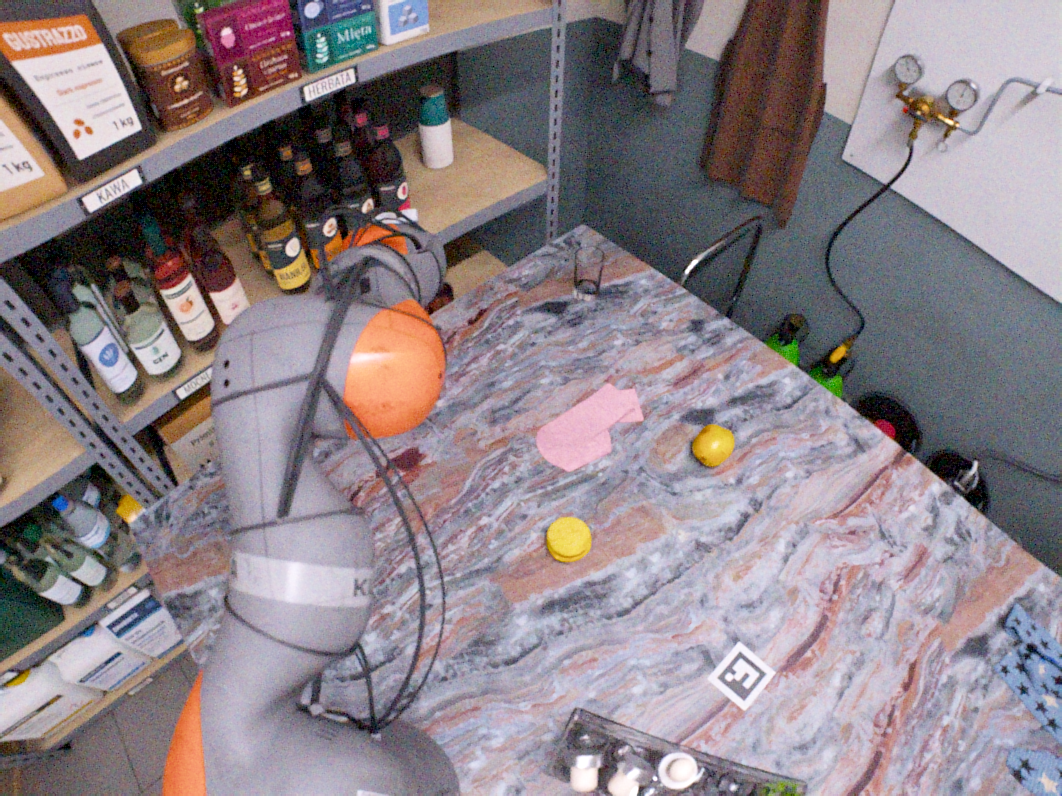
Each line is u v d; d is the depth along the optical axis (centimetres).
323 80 85.3
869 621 89.6
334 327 47.0
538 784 75.2
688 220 198.4
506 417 115.2
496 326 129.6
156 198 114.0
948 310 137.2
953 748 74.7
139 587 122.3
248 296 116.1
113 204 106.2
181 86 70.2
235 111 78.1
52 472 88.0
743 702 82.5
